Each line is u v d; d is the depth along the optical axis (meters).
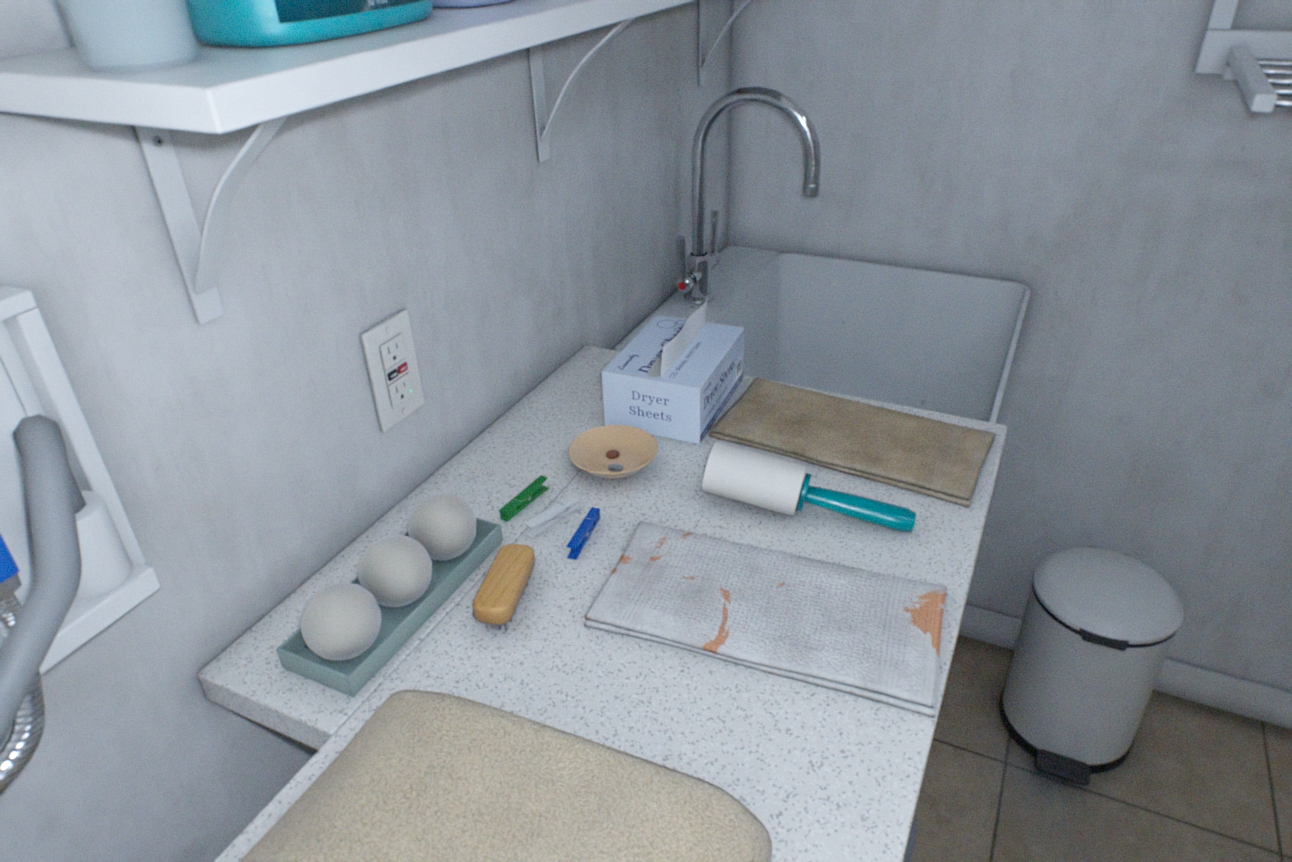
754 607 0.806
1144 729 1.770
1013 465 1.754
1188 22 1.290
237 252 0.723
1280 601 1.651
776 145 1.648
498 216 1.045
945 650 0.767
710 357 1.091
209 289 0.700
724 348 1.111
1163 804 1.626
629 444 1.055
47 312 0.595
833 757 0.677
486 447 1.073
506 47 0.631
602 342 1.365
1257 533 1.608
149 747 0.745
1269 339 1.446
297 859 0.557
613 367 1.075
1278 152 1.319
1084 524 1.749
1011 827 1.596
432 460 1.026
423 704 0.665
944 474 0.974
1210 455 1.577
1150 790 1.652
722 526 0.926
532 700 0.733
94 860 0.718
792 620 0.790
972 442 1.029
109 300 0.632
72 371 0.618
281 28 0.531
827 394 1.159
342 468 0.890
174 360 0.690
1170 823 1.593
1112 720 1.608
